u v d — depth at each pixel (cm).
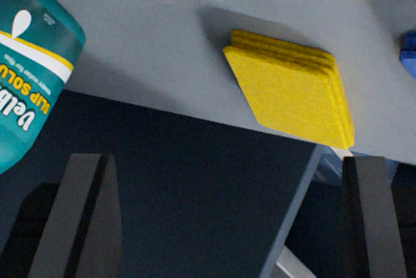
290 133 63.4
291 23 52.3
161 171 81.8
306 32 52.5
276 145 77.5
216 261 74.4
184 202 78.9
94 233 13.6
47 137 90.5
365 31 49.3
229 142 80.0
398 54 50.0
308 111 58.3
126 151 84.8
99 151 86.4
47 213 14.2
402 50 46.7
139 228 79.7
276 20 52.8
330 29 50.9
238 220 75.5
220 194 77.6
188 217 77.9
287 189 74.8
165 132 83.9
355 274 12.5
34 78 63.3
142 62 68.5
